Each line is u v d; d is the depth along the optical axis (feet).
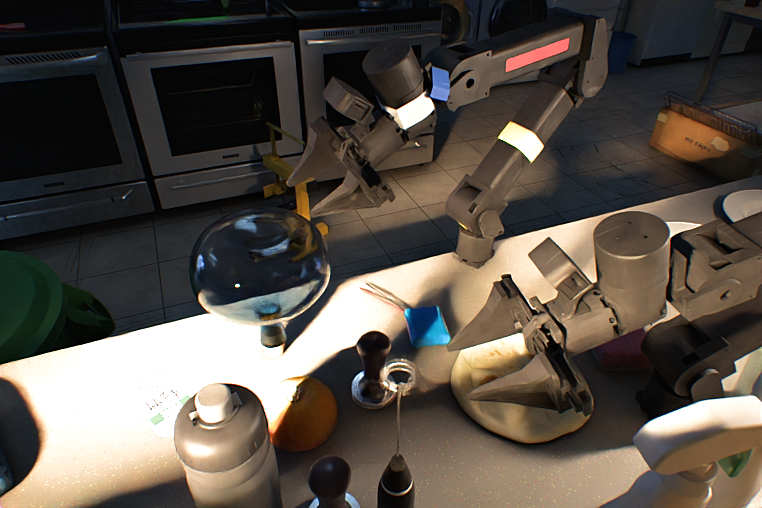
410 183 9.927
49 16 7.542
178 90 9.395
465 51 2.248
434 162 10.662
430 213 9.067
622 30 15.830
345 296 2.702
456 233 8.579
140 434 2.028
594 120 12.643
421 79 2.051
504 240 3.139
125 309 6.979
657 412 2.070
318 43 7.985
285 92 8.388
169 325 2.511
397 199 9.435
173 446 1.988
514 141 2.649
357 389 2.176
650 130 12.206
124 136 7.775
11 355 3.188
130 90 7.481
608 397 2.207
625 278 1.499
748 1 9.908
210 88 9.594
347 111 1.934
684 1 15.372
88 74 7.159
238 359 2.344
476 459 1.964
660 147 11.247
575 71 2.554
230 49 7.531
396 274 2.857
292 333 2.481
